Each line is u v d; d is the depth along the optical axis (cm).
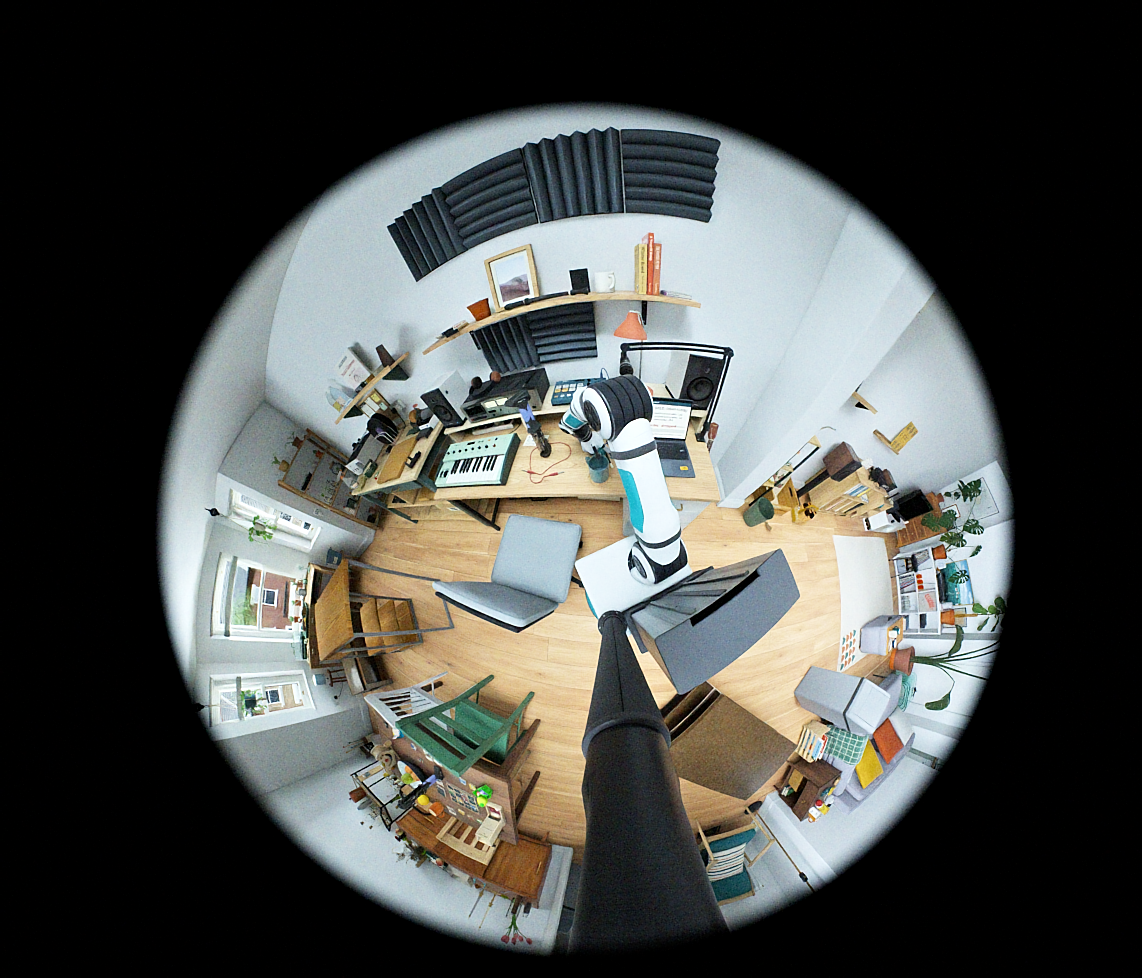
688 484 76.0
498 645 131.0
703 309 39.9
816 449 59.4
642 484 31.9
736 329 42.5
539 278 35.5
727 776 39.5
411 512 172.5
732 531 137.6
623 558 58.2
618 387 23.8
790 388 47.1
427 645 134.1
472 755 40.0
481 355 70.2
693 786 60.7
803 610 101.9
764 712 78.2
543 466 87.1
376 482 88.4
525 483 85.3
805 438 55.7
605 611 53.9
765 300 22.6
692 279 28.5
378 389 67.4
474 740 50.8
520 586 98.4
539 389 74.7
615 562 58.2
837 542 109.5
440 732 44.5
